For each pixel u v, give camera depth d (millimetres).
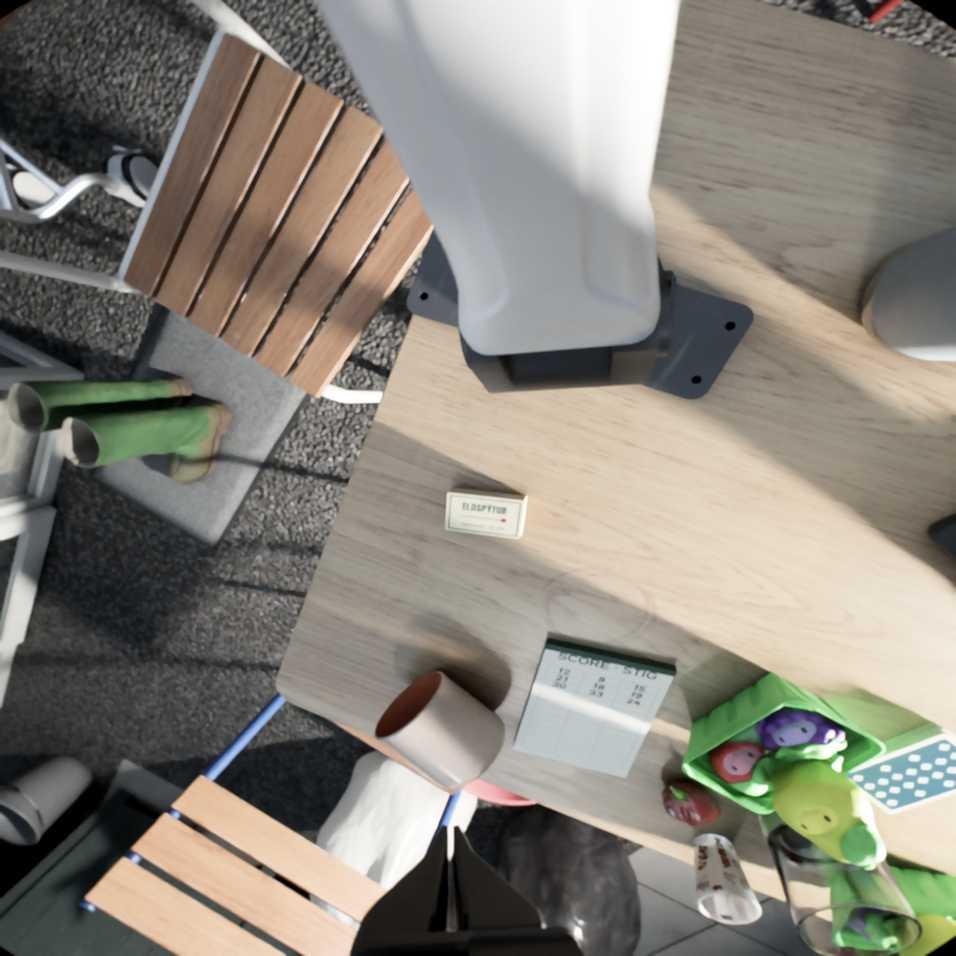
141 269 668
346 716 492
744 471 327
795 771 325
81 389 949
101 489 1421
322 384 672
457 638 427
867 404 298
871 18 728
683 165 275
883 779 375
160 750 1824
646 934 1618
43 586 1631
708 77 260
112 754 1903
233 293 653
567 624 399
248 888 672
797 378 301
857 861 284
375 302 618
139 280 675
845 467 313
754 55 252
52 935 1502
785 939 1491
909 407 294
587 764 437
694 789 412
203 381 1208
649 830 461
